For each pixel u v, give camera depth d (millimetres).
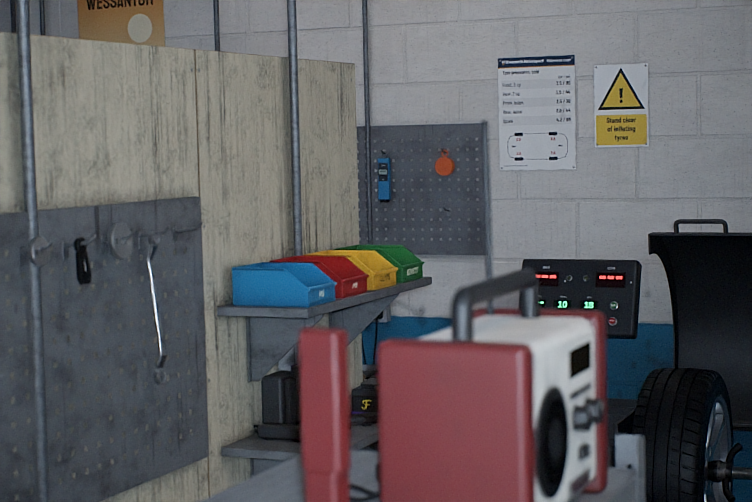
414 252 5745
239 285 2923
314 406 1321
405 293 5796
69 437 2433
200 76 2852
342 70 3452
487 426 1407
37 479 2354
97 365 2505
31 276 2331
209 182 2888
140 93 2657
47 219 2372
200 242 2818
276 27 5923
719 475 4782
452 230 5676
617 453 1792
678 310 5326
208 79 2880
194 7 6062
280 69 3161
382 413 1450
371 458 1875
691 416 4594
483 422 1408
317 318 2976
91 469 2492
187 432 2780
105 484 2531
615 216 5443
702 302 5278
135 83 2642
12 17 6338
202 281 2827
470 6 5598
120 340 2569
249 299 2916
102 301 2517
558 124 5495
